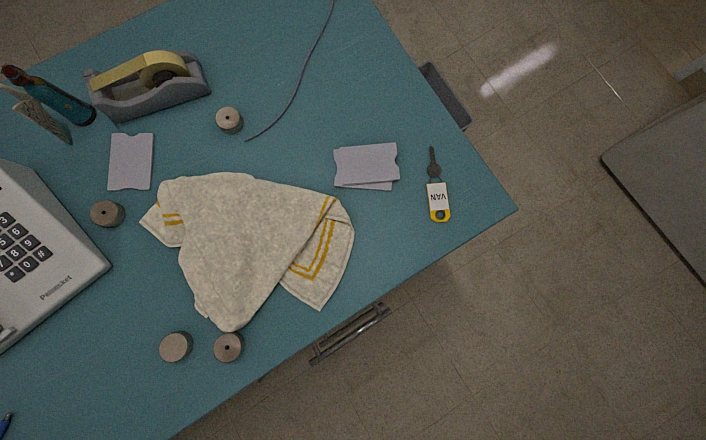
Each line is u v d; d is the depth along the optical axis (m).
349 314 0.502
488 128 1.510
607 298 1.382
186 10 0.591
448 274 1.399
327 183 0.538
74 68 0.572
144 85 0.526
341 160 0.536
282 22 0.587
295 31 0.584
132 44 0.580
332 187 0.537
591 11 1.603
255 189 0.505
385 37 0.582
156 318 0.503
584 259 1.409
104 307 0.506
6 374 0.492
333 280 0.507
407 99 0.562
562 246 1.418
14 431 0.479
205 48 0.579
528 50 1.573
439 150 0.547
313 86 0.567
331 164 0.543
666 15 1.596
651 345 1.352
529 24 1.595
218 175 0.531
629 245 1.418
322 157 0.546
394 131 0.553
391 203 0.532
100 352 0.496
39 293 0.485
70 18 1.607
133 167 0.539
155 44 0.580
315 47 0.579
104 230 0.526
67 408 0.484
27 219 0.480
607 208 1.445
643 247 1.416
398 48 0.578
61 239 0.488
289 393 1.324
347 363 1.341
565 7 1.608
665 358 1.344
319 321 0.501
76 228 0.511
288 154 0.547
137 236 0.524
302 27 0.586
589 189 1.459
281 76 0.570
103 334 0.500
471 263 1.407
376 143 0.549
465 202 0.531
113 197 0.535
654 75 1.546
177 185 0.505
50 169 0.543
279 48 0.579
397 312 1.374
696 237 1.278
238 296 0.481
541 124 1.512
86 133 0.553
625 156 1.338
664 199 1.300
